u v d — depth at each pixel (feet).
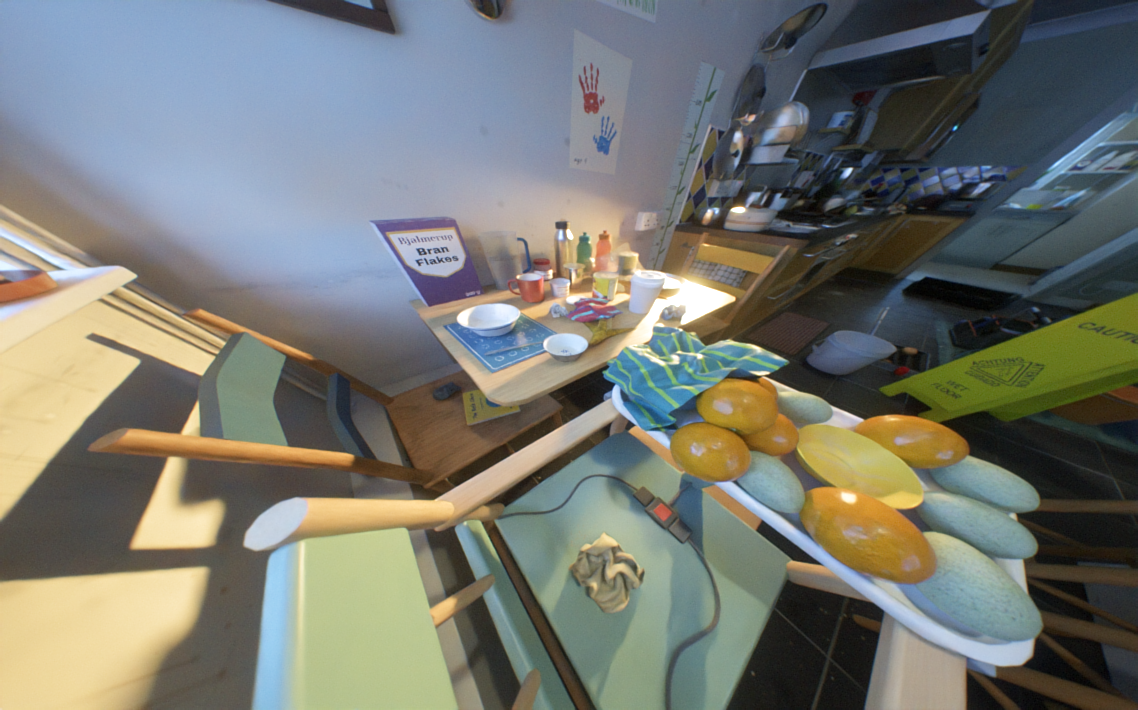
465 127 1.807
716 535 1.234
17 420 0.790
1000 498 0.784
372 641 0.399
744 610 1.017
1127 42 5.534
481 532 0.979
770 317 6.814
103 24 0.985
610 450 1.621
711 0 2.173
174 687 0.718
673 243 4.328
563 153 2.323
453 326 1.969
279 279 1.782
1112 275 6.999
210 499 1.095
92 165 1.152
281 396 1.949
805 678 1.807
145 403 1.124
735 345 1.172
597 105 2.208
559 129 2.168
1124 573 1.509
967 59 3.057
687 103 2.718
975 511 0.707
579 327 2.011
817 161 5.551
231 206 1.452
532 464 1.006
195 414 1.283
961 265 11.710
